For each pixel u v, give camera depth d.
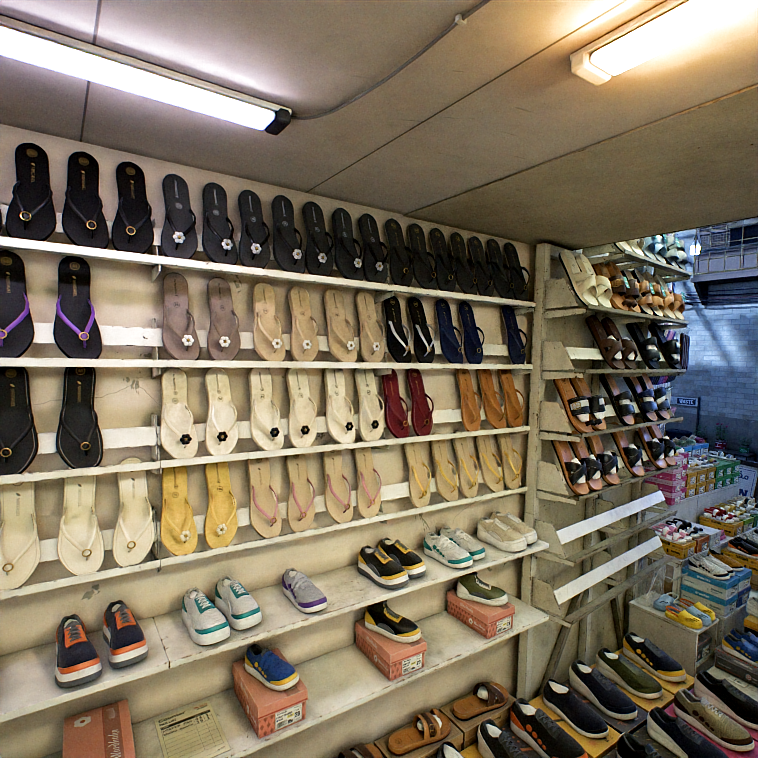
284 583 1.471
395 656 1.532
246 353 1.447
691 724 1.992
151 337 1.238
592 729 1.909
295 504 1.487
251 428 1.388
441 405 1.891
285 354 1.516
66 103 0.998
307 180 1.411
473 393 1.910
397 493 1.708
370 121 1.041
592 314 2.381
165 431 1.261
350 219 1.574
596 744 1.883
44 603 1.202
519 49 0.784
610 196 1.463
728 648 2.460
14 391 1.113
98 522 1.257
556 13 0.699
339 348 1.521
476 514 2.037
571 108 0.965
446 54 0.802
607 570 2.302
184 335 1.236
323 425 1.529
